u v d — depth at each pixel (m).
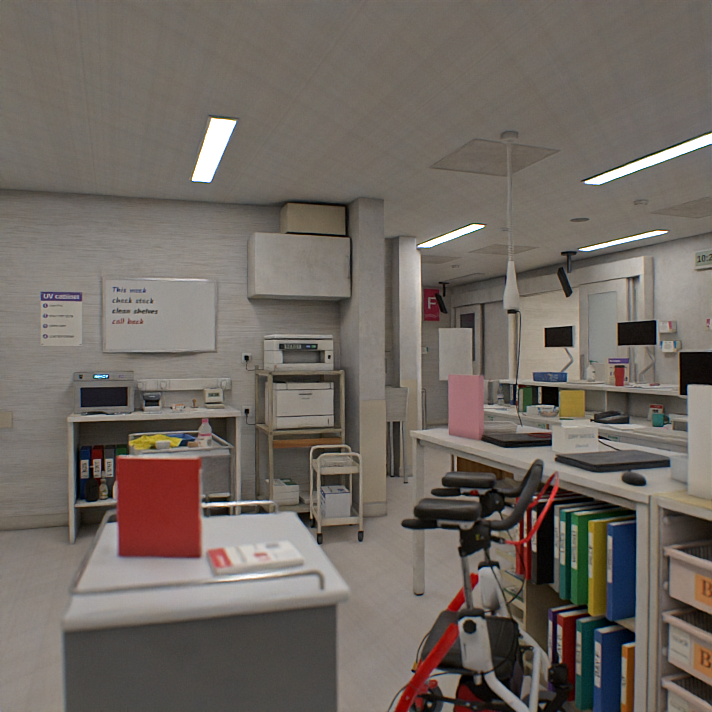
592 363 8.032
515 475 3.634
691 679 1.805
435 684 2.196
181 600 1.019
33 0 2.180
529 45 2.555
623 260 7.488
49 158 3.977
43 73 2.764
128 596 1.034
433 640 1.856
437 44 2.552
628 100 3.109
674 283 6.945
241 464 5.259
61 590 3.453
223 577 1.128
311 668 1.075
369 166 4.239
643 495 1.846
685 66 2.722
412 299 6.787
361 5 2.258
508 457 2.532
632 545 2.029
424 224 6.147
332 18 2.347
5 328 4.671
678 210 5.507
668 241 7.020
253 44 2.542
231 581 1.026
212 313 5.181
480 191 4.899
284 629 1.063
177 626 1.016
